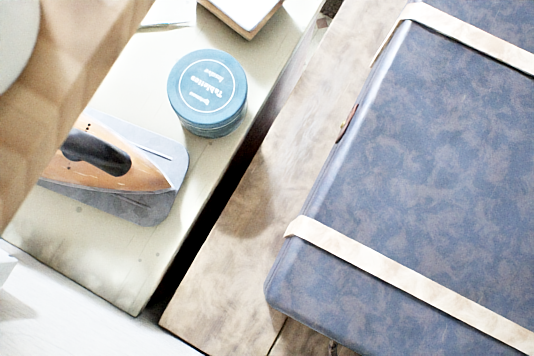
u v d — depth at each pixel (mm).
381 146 485
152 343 524
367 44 665
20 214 599
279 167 633
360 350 452
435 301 454
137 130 609
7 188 163
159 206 592
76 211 600
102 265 589
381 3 676
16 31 153
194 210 602
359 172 480
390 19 672
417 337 452
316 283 460
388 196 476
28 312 413
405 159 482
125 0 175
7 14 147
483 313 453
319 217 471
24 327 378
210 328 596
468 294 459
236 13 623
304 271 462
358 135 487
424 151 484
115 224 598
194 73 555
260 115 702
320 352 592
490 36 503
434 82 497
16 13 150
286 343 593
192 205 603
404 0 677
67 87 169
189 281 606
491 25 509
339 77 656
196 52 559
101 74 182
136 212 590
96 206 591
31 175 173
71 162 537
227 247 614
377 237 468
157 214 590
